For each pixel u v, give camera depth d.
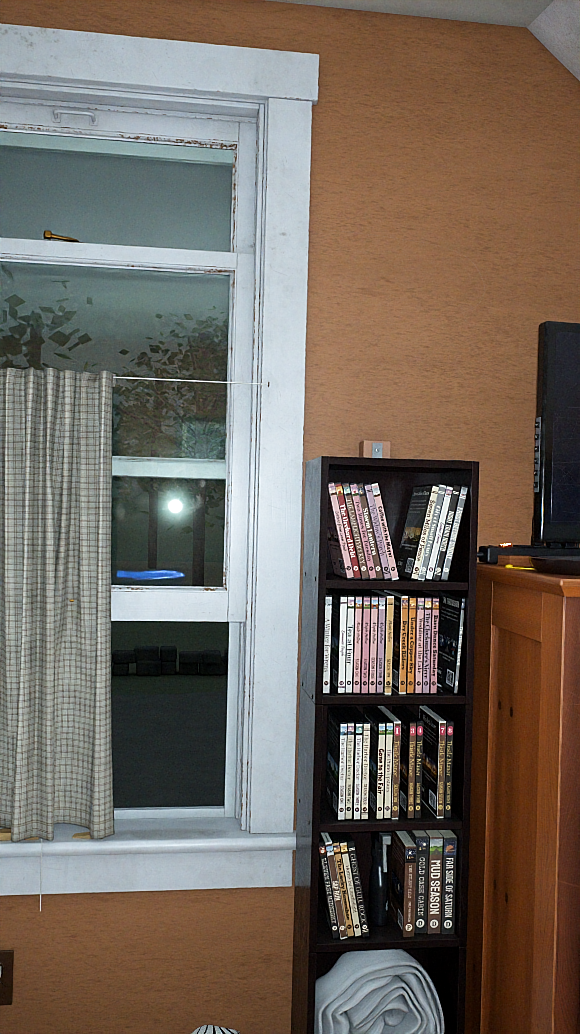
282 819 1.838
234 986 1.845
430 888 1.676
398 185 1.881
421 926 1.678
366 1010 1.636
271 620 1.833
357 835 1.823
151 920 1.821
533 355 1.924
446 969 1.726
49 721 1.718
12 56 1.752
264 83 1.819
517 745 1.610
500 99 1.910
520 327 1.919
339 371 1.866
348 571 1.639
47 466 1.712
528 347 1.922
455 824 1.655
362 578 1.644
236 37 1.833
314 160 1.856
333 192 1.862
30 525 1.721
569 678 1.421
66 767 1.814
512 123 1.914
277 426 1.832
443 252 1.895
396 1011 1.675
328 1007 1.636
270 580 1.832
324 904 1.694
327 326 1.862
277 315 1.830
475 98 1.902
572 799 1.423
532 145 1.920
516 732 1.617
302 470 1.840
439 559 1.667
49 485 1.714
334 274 1.864
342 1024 1.630
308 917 1.629
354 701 1.628
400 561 1.759
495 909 1.696
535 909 1.496
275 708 1.835
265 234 1.826
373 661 1.649
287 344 1.833
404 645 1.660
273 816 1.836
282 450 1.833
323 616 1.618
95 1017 1.808
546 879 1.456
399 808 1.716
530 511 1.925
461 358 1.902
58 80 1.777
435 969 1.796
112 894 1.811
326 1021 1.638
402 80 1.881
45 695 1.722
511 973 1.611
